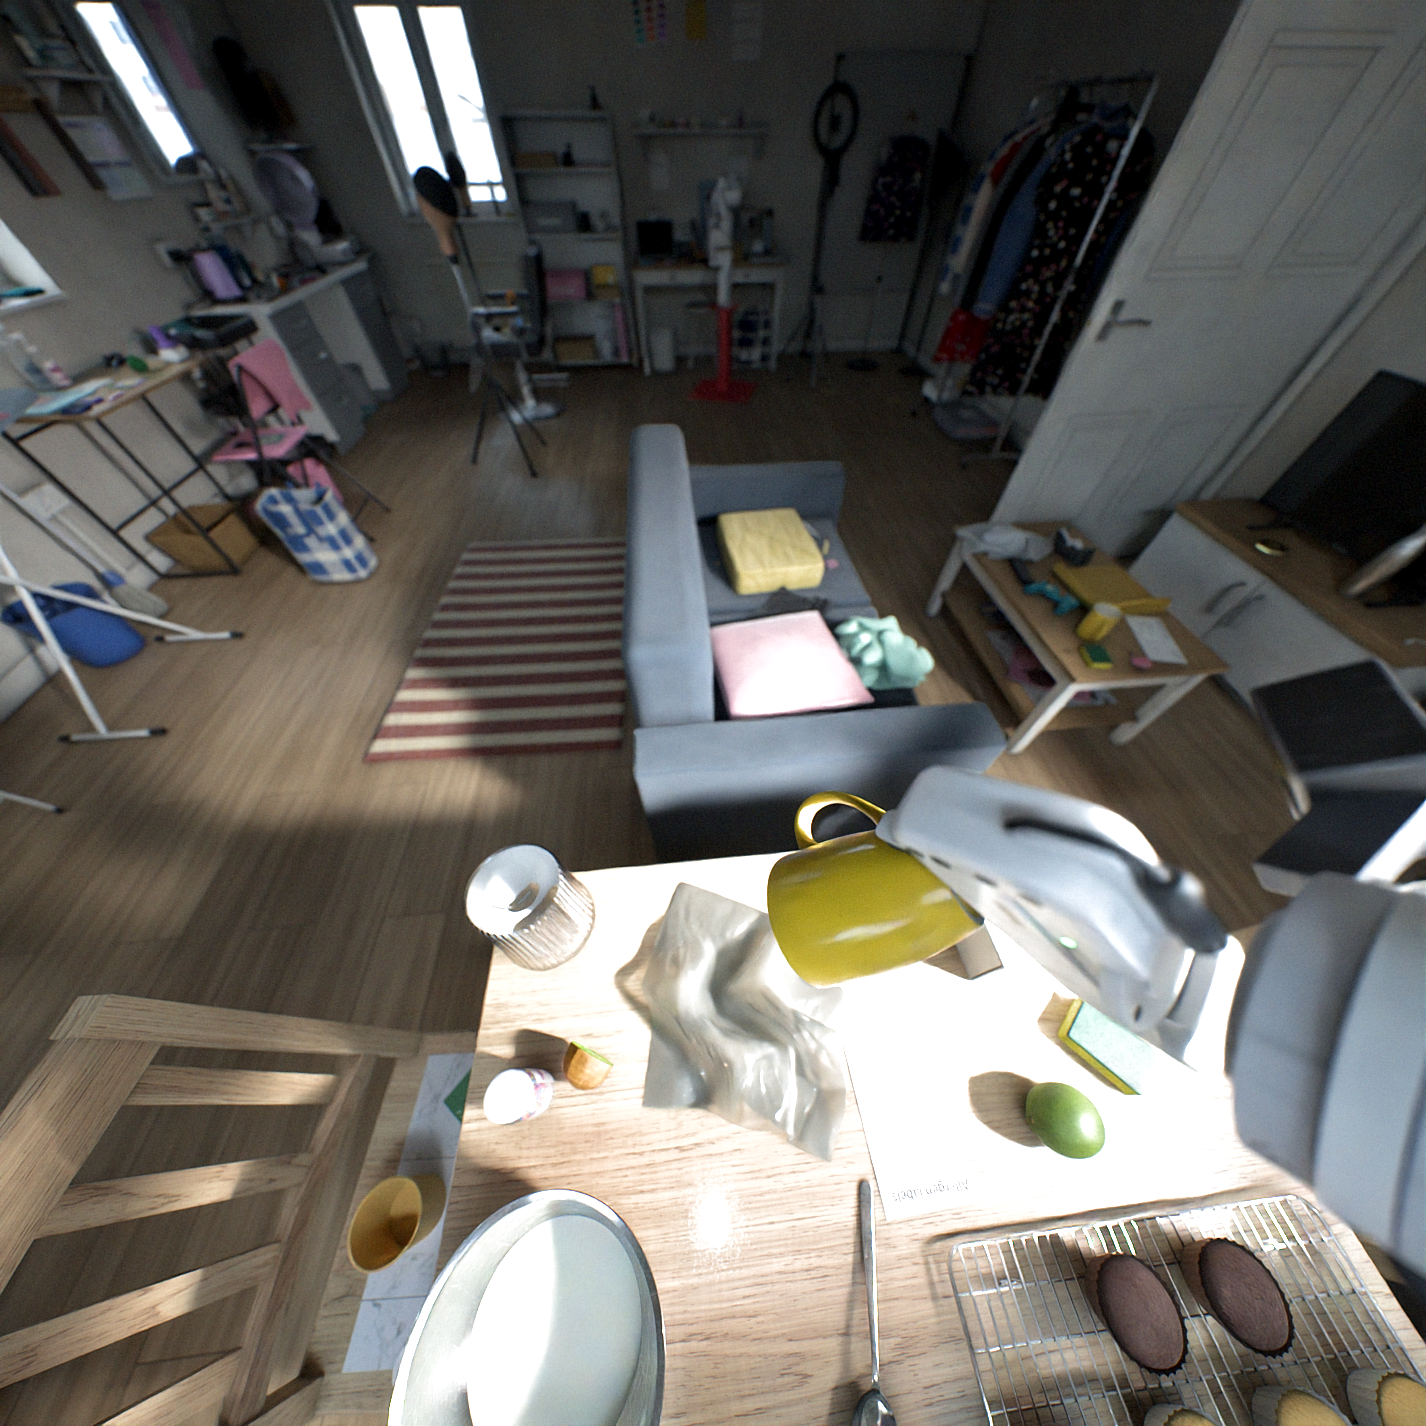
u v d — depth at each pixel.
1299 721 0.167
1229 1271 0.398
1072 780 1.645
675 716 1.044
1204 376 1.826
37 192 2.003
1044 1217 0.458
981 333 3.053
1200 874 1.436
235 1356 0.511
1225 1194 0.468
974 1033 0.552
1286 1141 0.125
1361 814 0.157
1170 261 1.530
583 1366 0.383
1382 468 1.516
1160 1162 0.482
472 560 2.482
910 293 4.550
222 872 1.446
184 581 2.388
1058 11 2.785
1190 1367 0.402
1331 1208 0.123
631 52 3.345
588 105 3.506
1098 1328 0.416
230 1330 0.893
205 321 2.653
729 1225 0.455
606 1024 0.558
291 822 1.551
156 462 2.451
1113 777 1.653
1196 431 1.994
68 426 2.102
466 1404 0.370
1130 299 1.598
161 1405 0.450
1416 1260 0.111
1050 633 1.491
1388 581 1.609
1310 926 0.130
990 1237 0.440
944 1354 0.407
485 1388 0.377
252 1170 0.547
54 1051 0.403
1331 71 1.253
